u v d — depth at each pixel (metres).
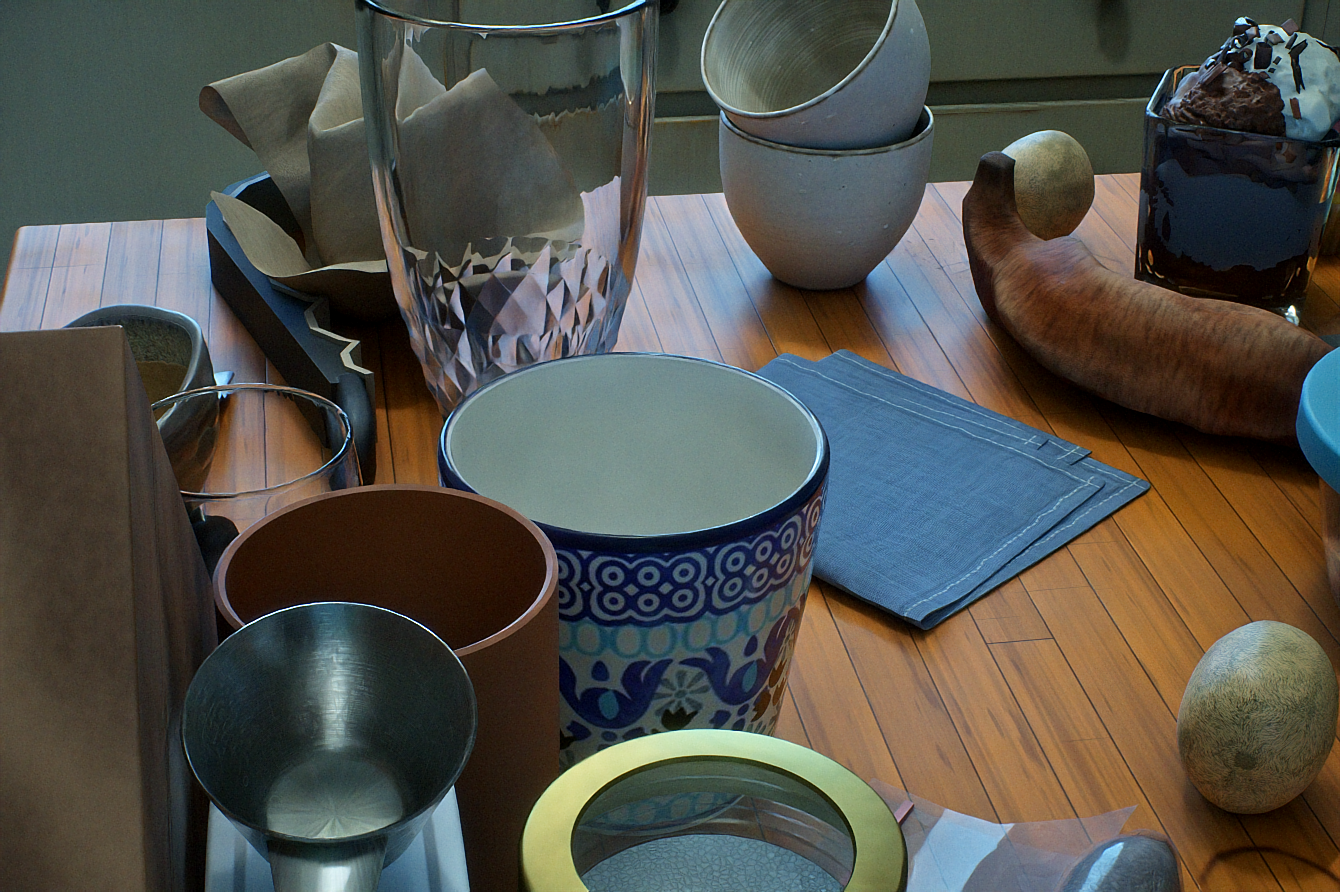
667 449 0.580
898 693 0.606
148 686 0.325
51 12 1.719
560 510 0.582
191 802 0.395
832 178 0.793
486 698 0.432
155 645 0.342
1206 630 0.637
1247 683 0.537
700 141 1.870
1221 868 0.542
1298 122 0.782
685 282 0.848
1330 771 0.578
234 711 0.372
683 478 0.582
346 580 0.488
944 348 0.800
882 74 0.775
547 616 0.443
